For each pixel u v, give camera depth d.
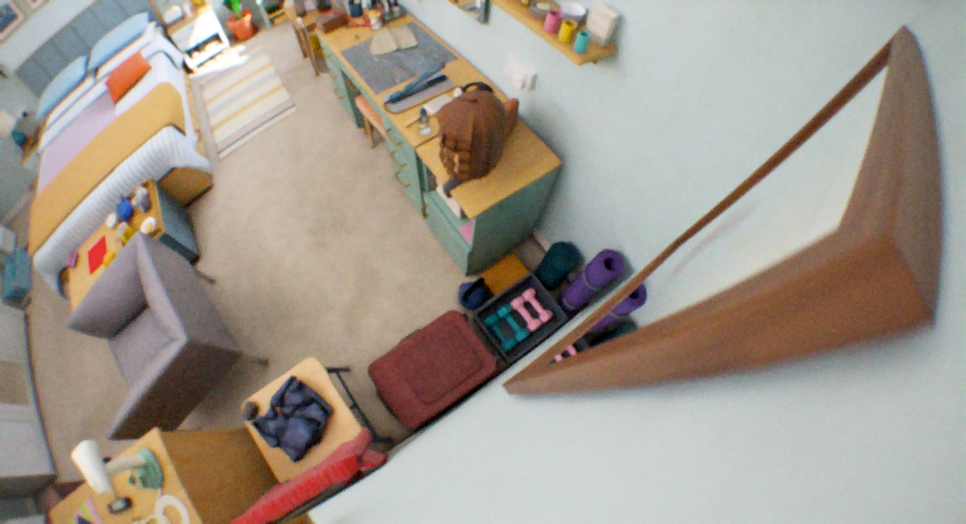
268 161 2.176
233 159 2.173
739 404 0.078
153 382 1.005
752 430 0.063
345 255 1.988
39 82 1.382
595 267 1.419
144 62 1.655
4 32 0.862
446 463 0.332
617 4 0.771
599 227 1.508
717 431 0.075
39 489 1.125
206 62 2.534
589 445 0.137
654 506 0.067
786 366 0.072
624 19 0.788
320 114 2.329
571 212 1.632
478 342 1.670
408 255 2.012
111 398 1.529
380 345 1.837
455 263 2.013
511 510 0.122
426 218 1.970
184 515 0.701
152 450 0.757
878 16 0.281
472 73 1.515
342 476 0.816
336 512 0.448
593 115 1.143
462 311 1.927
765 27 0.495
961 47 0.061
